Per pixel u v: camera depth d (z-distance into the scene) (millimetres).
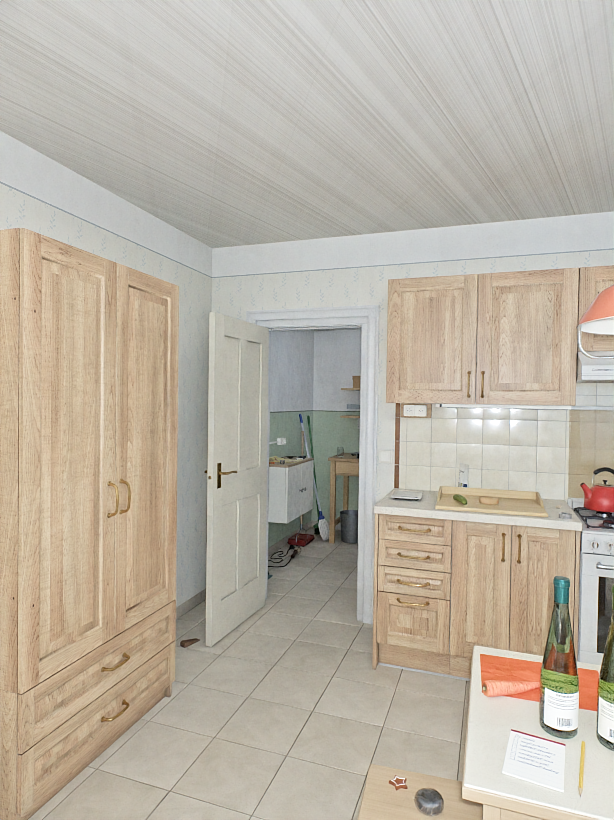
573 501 3014
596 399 3024
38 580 1787
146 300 2314
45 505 1816
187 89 1875
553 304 2790
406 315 3047
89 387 1997
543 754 1059
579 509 2988
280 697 2596
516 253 3163
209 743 2245
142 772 2061
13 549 1734
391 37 1592
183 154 2373
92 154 2386
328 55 1679
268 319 3684
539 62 1698
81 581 1978
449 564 2740
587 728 1154
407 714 2470
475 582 2699
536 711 1215
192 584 3677
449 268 3292
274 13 1500
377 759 2156
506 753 1060
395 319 3066
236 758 2150
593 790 969
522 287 2845
